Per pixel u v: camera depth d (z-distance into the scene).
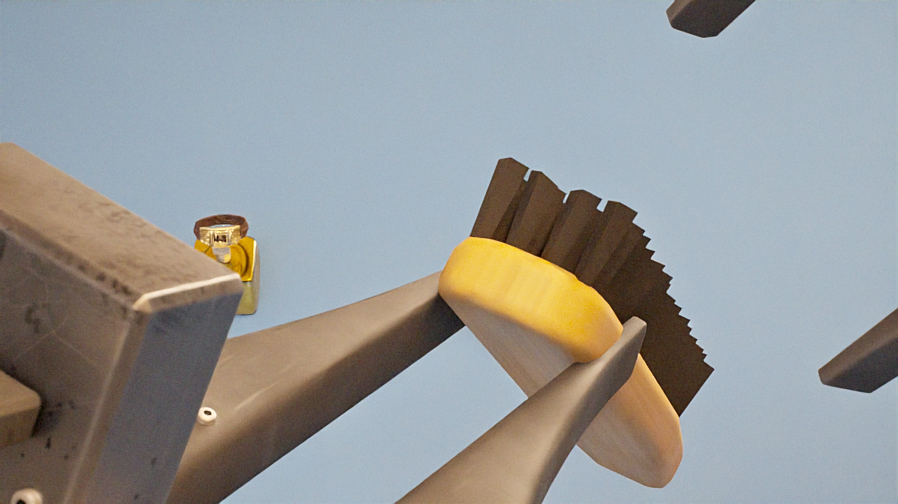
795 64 0.966
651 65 0.966
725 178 0.923
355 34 0.979
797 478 0.824
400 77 0.962
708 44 0.975
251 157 0.931
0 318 0.266
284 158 0.930
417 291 0.427
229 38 0.977
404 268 0.891
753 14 0.987
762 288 0.884
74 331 0.261
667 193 0.917
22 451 0.267
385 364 0.421
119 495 0.272
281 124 0.943
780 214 0.910
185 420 0.278
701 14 0.465
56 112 0.948
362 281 0.887
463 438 0.836
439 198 0.916
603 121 0.944
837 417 0.842
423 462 0.829
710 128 0.941
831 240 0.900
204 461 0.374
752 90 0.956
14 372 0.266
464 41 0.976
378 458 0.830
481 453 0.387
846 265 0.892
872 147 0.934
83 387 0.261
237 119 0.945
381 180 0.922
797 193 0.917
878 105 0.950
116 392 0.260
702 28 0.469
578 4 0.991
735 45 0.974
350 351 0.406
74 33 0.980
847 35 0.978
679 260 0.894
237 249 0.868
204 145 0.935
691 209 0.911
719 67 0.965
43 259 0.262
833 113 0.947
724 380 0.854
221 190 0.919
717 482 0.823
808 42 0.975
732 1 0.464
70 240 0.265
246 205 0.913
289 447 0.401
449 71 0.964
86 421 0.262
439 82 0.959
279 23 0.984
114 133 0.940
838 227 0.905
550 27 0.982
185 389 0.274
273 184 0.921
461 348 0.864
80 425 0.262
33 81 0.960
